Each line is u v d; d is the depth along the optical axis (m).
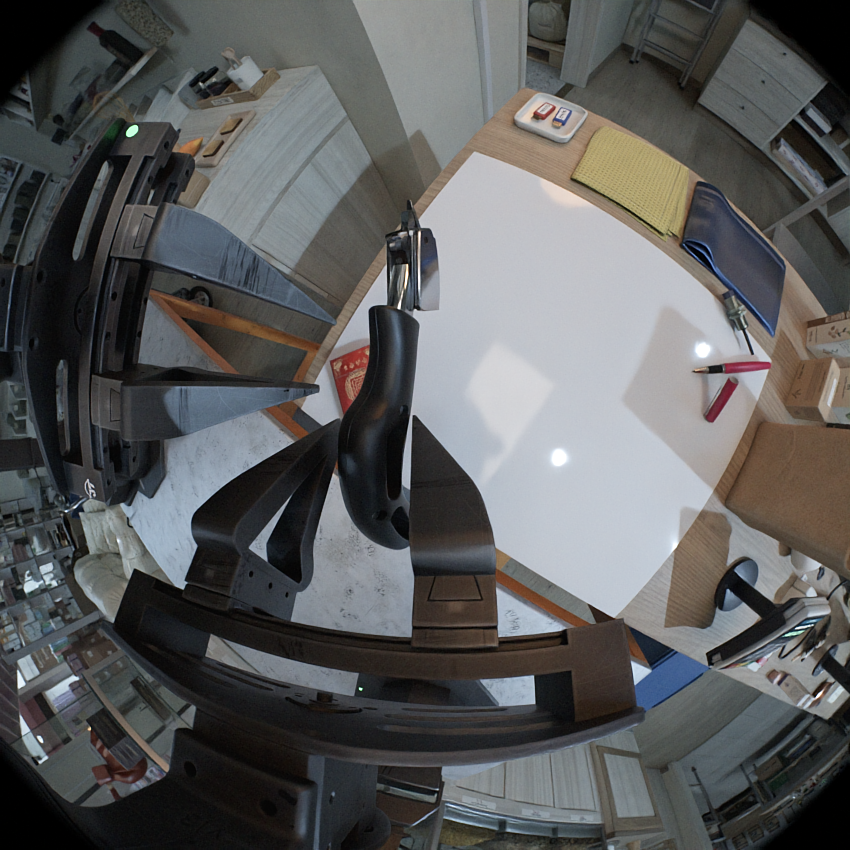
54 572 1.578
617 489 0.281
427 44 0.290
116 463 0.090
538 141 0.261
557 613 0.297
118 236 0.051
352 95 0.396
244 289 0.080
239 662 0.693
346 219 0.778
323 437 0.118
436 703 0.269
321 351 0.340
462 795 0.566
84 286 0.056
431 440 0.105
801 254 0.558
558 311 0.280
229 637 0.053
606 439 0.281
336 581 0.321
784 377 0.215
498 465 0.306
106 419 0.067
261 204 0.504
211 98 0.325
